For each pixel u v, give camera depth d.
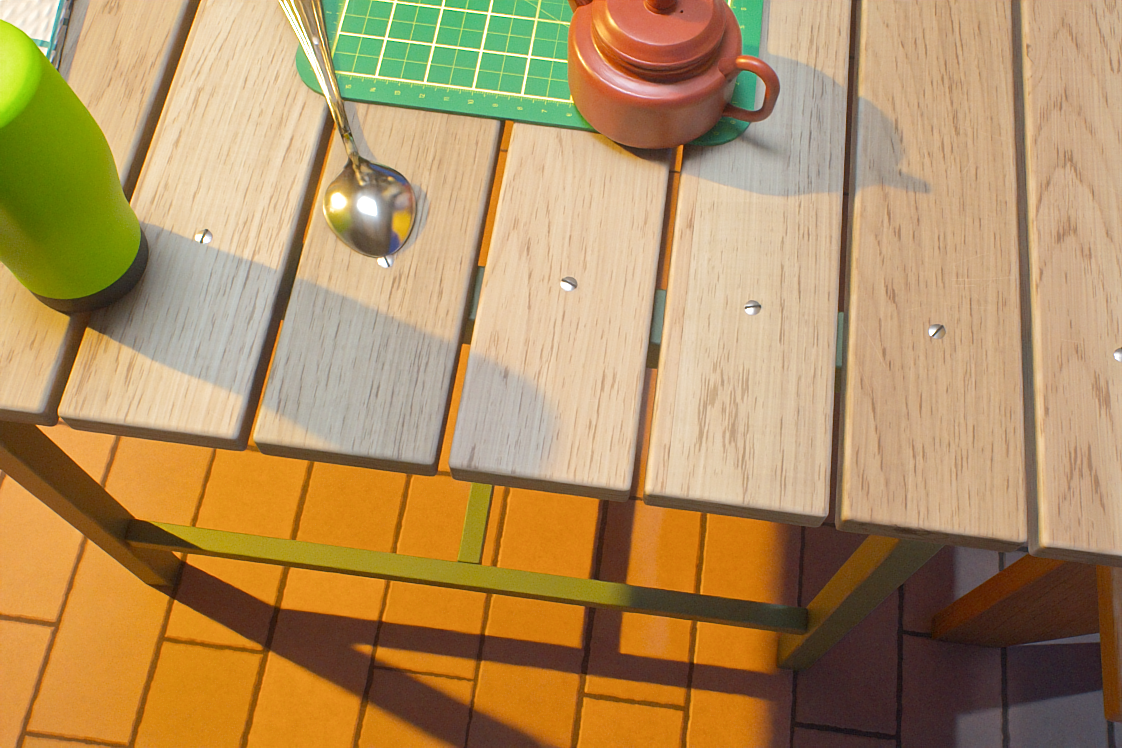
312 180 0.577
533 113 0.587
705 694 1.201
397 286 0.546
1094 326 0.552
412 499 1.276
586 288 0.550
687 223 0.567
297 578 1.235
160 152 0.572
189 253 0.549
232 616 1.215
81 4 0.608
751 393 0.531
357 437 0.514
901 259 0.564
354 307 0.541
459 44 0.604
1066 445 0.526
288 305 0.541
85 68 0.591
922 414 0.530
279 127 0.581
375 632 1.214
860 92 0.606
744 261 0.560
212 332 0.533
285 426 0.515
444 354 0.533
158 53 0.597
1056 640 1.240
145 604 1.217
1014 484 0.517
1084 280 0.563
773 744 1.183
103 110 0.581
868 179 0.582
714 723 1.190
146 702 1.176
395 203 0.554
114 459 1.281
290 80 0.593
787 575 1.257
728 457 0.517
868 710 1.201
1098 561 0.517
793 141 0.590
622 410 0.525
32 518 1.250
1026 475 0.538
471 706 1.187
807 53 0.614
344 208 0.551
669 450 0.517
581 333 0.540
